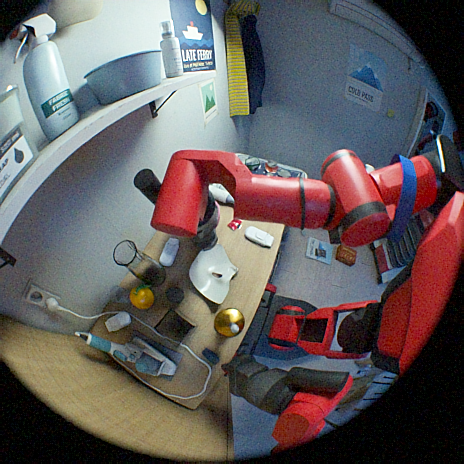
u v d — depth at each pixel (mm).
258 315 845
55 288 244
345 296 903
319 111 1004
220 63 619
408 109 376
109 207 388
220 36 515
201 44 445
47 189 215
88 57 174
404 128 515
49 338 159
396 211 116
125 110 180
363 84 590
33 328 132
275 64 901
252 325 806
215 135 843
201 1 291
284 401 77
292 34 627
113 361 286
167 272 496
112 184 378
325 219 175
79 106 221
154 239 582
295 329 402
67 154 130
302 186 179
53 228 242
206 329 370
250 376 160
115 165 369
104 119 158
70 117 158
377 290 800
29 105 118
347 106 818
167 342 344
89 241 346
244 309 399
